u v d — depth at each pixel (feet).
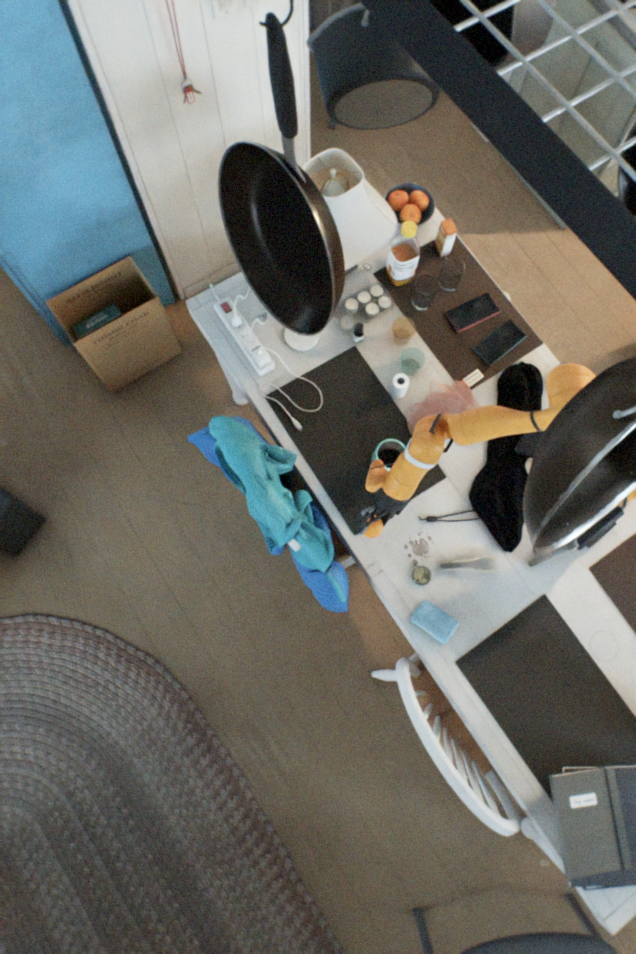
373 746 7.534
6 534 7.279
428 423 4.736
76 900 6.778
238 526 8.136
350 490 5.873
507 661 5.560
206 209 7.730
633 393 2.015
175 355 8.700
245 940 6.819
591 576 5.854
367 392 6.167
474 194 9.949
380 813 7.331
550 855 6.371
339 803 7.323
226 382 8.680
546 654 5.608
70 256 7.078
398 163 9.989
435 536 5.830
